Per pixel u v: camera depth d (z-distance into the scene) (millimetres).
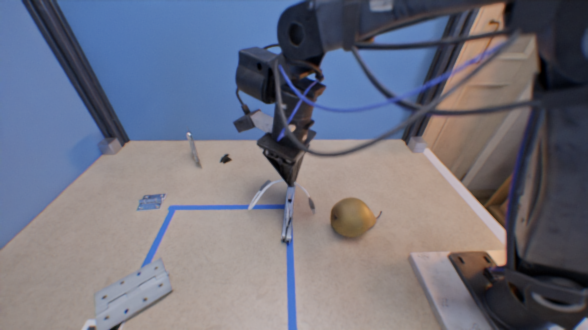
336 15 224
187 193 531
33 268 383
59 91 520
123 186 544
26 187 451
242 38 539
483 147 1414
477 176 1581
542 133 190
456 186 578
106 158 630
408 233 458
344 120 694
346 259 410
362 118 693
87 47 535
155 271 378
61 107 525
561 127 178
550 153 191
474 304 339
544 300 249
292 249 423
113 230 446
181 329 320
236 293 360
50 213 475
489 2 165
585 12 138
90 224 456
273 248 424
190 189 542
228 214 485
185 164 617
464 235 458
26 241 423
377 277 386
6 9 421
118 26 512
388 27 210
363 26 216
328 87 625
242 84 348
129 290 352
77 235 435
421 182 583
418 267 383
